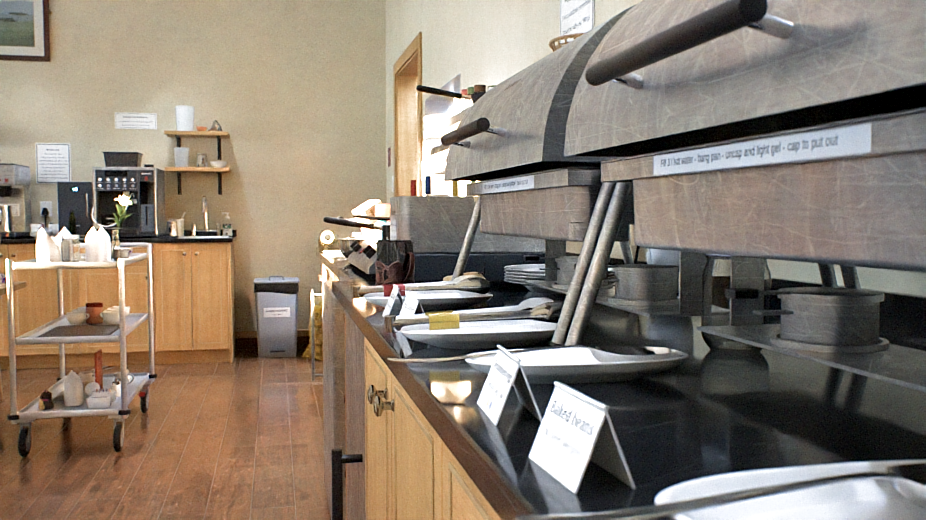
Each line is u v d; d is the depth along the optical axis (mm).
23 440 3805
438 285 1507
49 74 6509
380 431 1433
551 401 585
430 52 5034
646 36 786
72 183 6140
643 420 692
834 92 485
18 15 6432
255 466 3709
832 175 570
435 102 5222
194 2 6697
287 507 3188
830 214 575
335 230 7024
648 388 820
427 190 1957
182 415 4655
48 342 3818
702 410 727
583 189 1079
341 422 2743
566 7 2683
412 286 1504
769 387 824
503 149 1192
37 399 4120
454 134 1316
